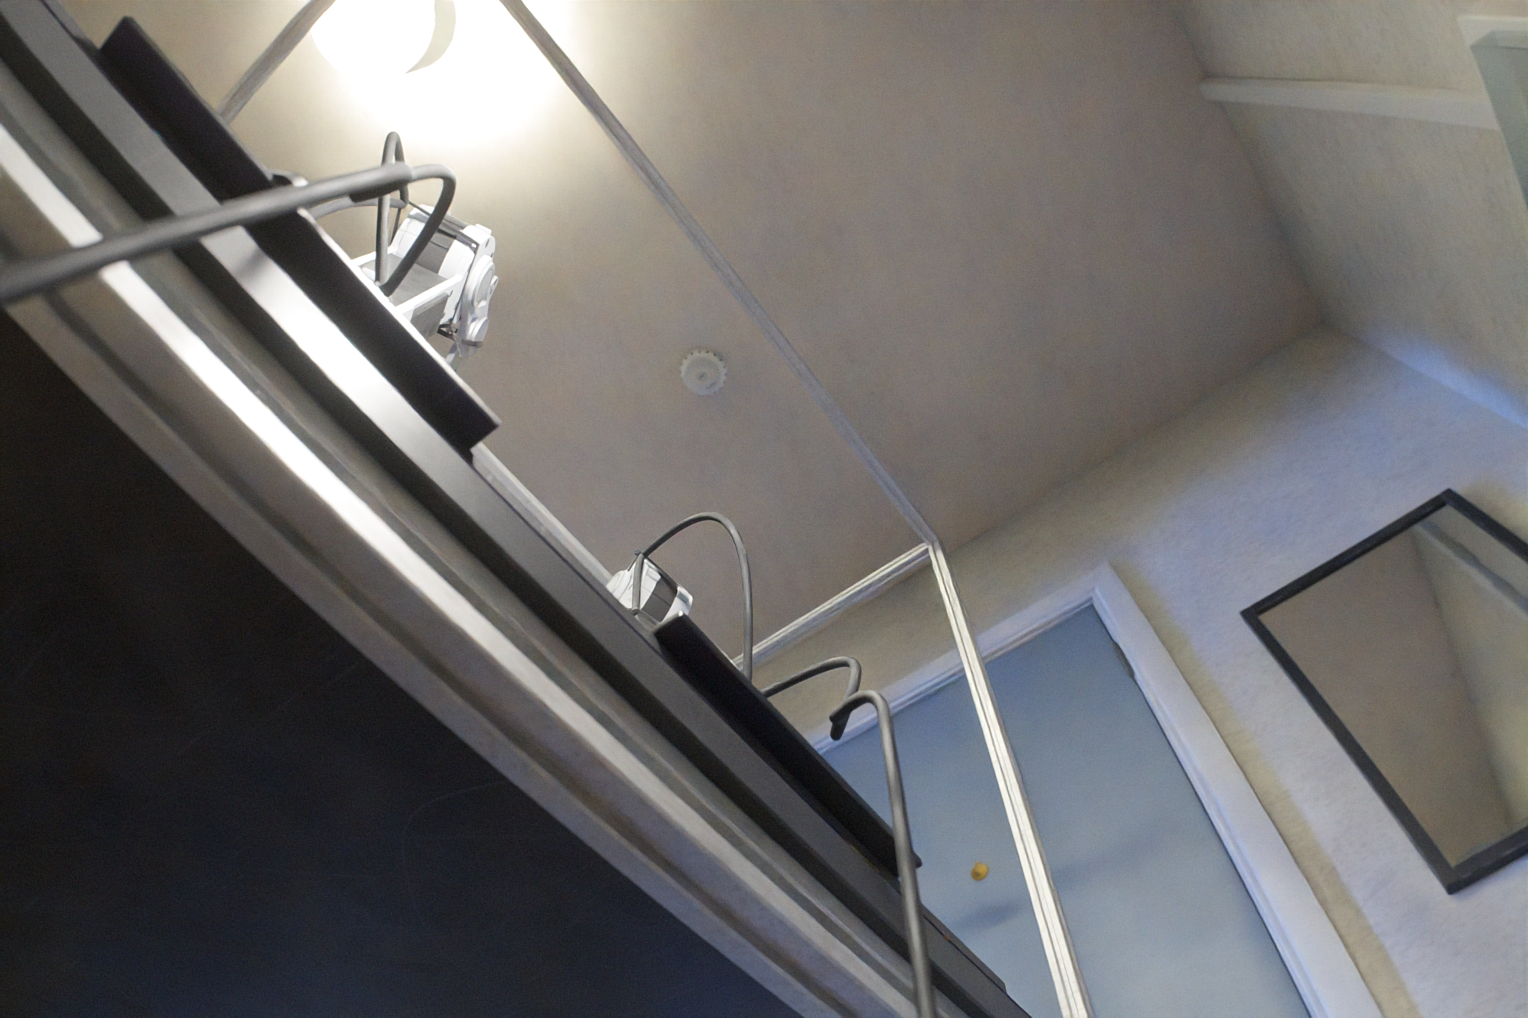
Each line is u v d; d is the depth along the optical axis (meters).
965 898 1.439
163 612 0.360
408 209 1.916
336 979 0.483
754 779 0.408
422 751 0.392
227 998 0.501
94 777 0.412
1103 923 1.240
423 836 0.419
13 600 0.360
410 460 0.324
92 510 0.337
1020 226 1.906
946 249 1.934
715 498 2.242
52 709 0.391
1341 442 1.648
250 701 0.382
